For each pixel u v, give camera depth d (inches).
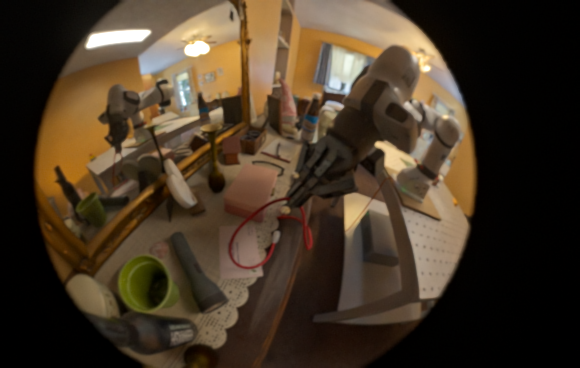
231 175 19.26
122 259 8.56
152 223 12.22
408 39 36.30
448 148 9.49
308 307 27.90
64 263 4.75
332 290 31.17
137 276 6.59
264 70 38.30
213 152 13.83
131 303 4.49
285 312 27.14
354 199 48.44
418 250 9.57
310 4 51.56
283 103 32.97
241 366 4.23
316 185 8.83
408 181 16.55
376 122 6.08
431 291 5.00
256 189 14.36
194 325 5.97
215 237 12.24
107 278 6.67
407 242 11.42
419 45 32.83
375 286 23.18
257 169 16.96
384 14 28.76
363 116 6.07
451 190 26.48
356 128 6.30
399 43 49.04
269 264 10.76
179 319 5.10
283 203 16.18
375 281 24.26
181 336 3.78
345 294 23.18
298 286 32.91
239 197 13.35
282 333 22.56
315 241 44.67
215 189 15.73
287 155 24.27
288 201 9.16
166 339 2.68
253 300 8.36
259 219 13.49
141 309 4.43
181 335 3.83
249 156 23.34
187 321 5.67
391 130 5.37
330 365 13.07
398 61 4.31
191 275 8.10
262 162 22.30
